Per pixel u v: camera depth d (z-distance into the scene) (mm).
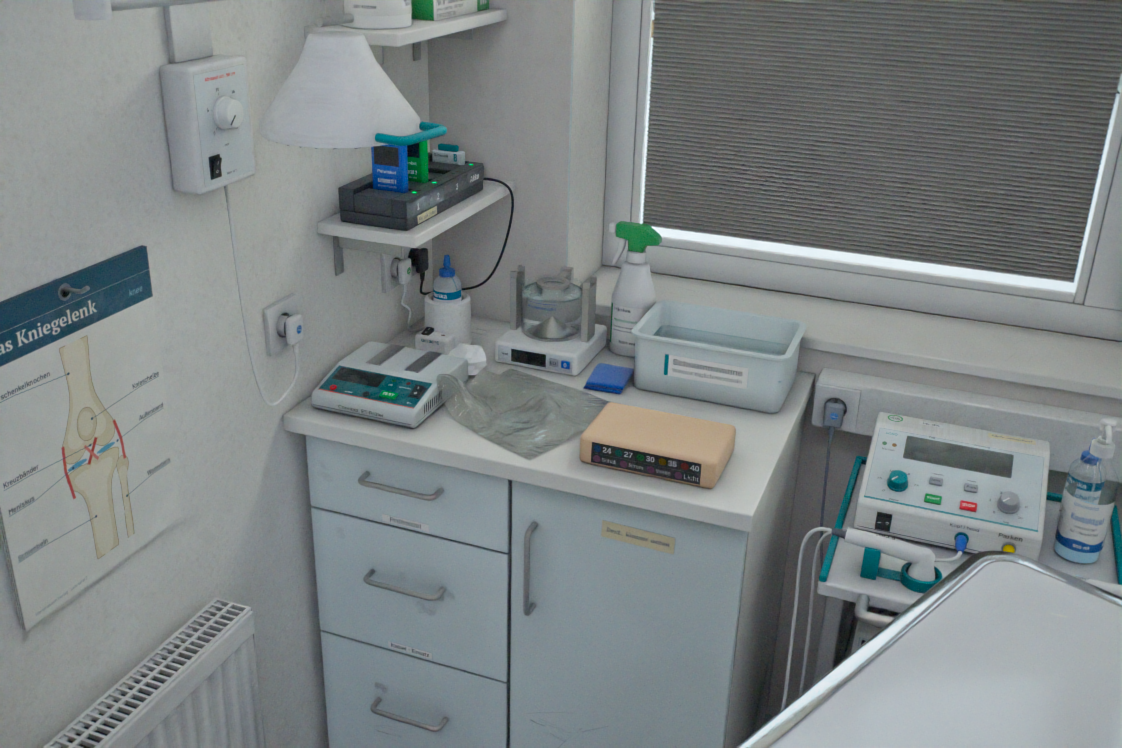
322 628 2085
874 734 1068
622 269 2101
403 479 1878
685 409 1944
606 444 1724
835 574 1703
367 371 1931
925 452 1850
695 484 1693
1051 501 1923
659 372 1982
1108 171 1988
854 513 1870
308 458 1939
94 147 1386
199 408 1673
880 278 2205
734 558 1698
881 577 1699
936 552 1767
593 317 2101
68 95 1333
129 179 1453
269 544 1919
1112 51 1926
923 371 2027
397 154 1856
